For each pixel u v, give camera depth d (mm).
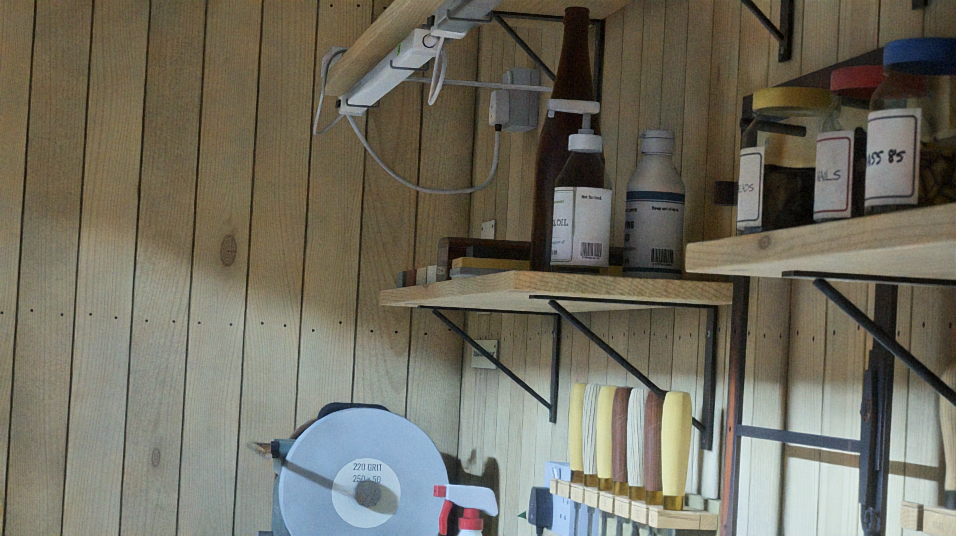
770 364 1958
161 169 3422
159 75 3427
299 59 3472
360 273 3479
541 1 2560
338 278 3471
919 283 1347
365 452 3047
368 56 2451
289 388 3450
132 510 3394
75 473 3379
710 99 2197
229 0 3453
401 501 3055
